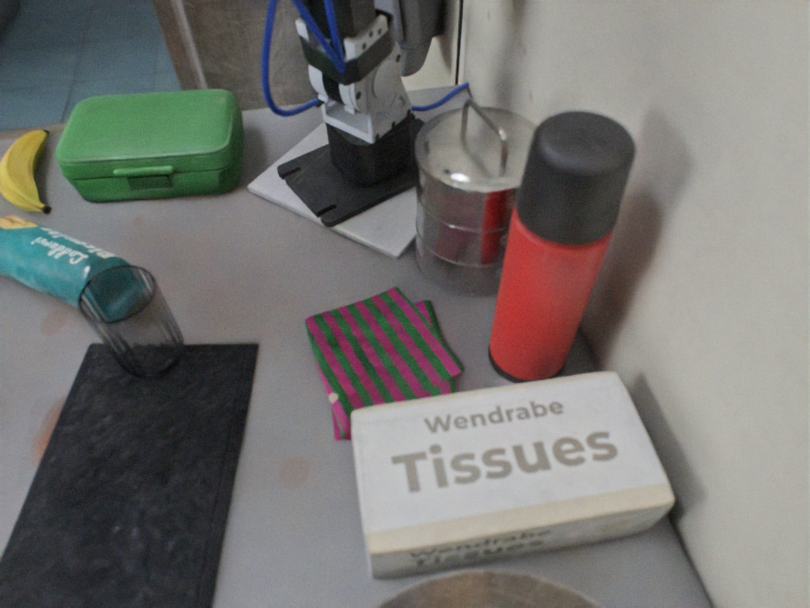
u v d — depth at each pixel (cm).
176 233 71.6
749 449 39.0
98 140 70.9
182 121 73.0
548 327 50.0
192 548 48.5
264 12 136.5
